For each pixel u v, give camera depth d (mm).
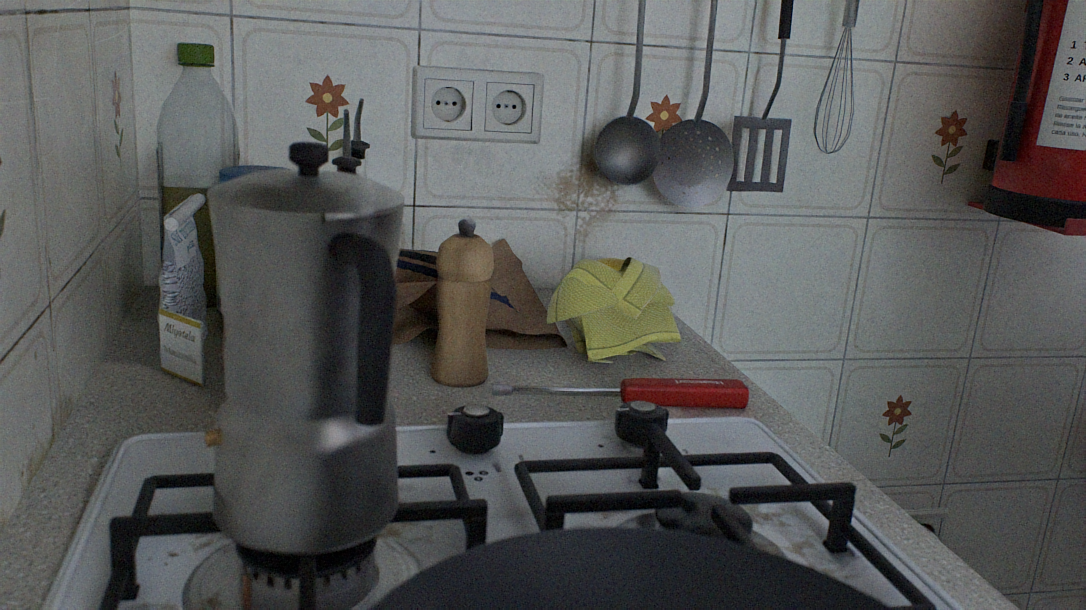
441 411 809
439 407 817
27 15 641
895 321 1334
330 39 1058
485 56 1101
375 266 410
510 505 642
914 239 1302
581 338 960
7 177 598
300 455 469
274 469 470
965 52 1237
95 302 842
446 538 596
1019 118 1149
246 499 478
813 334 1310
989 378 1399
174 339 826
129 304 1001
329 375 466
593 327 940
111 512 598
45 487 642
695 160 1153
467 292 838
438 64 1092
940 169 1279
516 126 1124
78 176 780
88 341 816
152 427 740
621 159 1139
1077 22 1103
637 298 957
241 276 451
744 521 582
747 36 1165
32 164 652
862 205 1269
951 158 1278
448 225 1150
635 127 1124
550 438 749
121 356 877
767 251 1257
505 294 1103
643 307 956
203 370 814
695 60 1159
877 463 1399
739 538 532
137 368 853
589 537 434
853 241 1282
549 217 1175
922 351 1359
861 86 1218
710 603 428
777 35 1173
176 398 796
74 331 768
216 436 482
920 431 1399
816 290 1291
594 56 1130
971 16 1224
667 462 638
